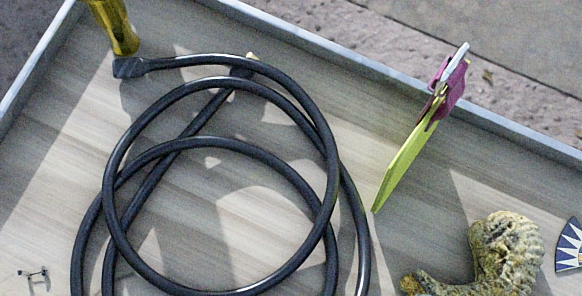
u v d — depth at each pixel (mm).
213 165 489
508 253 443
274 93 487
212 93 503
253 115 499
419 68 1177
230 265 470
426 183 485
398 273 468
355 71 505
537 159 490
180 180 486
